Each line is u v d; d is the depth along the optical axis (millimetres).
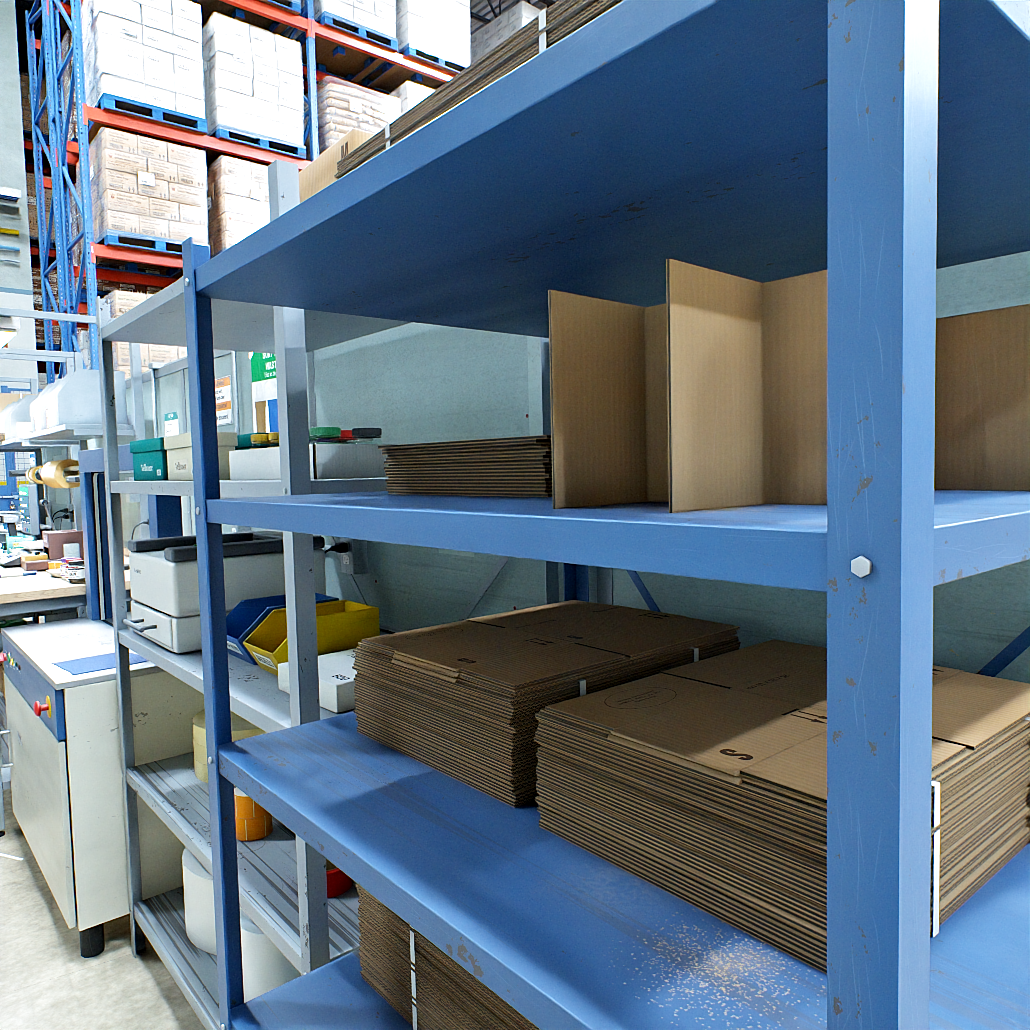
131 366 3599
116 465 2084
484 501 777
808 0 401
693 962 584
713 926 628
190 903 1947
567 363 616
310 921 1237
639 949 601
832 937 377
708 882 639
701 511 539
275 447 1444
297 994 1126
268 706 1380
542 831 798
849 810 367
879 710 353
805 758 642
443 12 10386
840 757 368
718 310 559
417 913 679
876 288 343
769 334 594
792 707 774
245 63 8726
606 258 895
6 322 3320
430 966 1012
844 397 357
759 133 563
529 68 509
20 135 9513
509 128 544
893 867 352
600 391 643
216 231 8830
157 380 3608
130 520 4106
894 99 333
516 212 725
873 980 362
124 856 2149
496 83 535
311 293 1035
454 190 663
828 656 370
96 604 2899
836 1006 377
